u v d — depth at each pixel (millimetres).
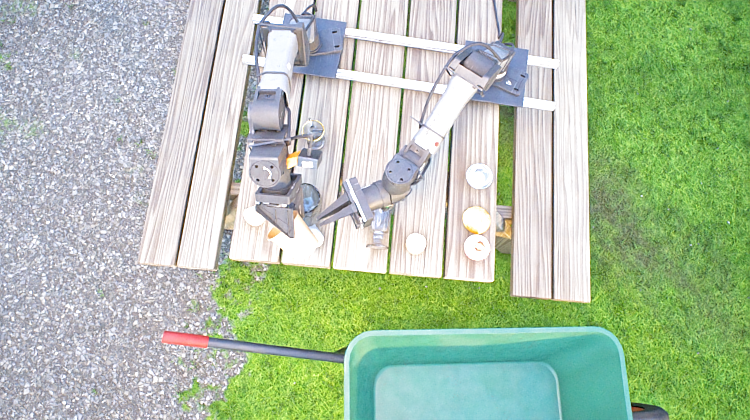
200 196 1735
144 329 2059
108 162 2232
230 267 2118
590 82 2362
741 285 2139
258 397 2001
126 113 2290
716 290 2132
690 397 2025
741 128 2316
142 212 2179
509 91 1480
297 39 1108
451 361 1678
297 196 1138
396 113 1497
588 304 2110
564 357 1672
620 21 2443
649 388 2031
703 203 2225
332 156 1461
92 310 2074
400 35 1561
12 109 2287
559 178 1770
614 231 2188
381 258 1390
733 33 2438
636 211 2212
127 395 1996
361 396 1515
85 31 2390
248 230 1403
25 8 2415
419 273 1381
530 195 1753
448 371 1685
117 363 2025
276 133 997
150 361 2029
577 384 1647
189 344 1527
